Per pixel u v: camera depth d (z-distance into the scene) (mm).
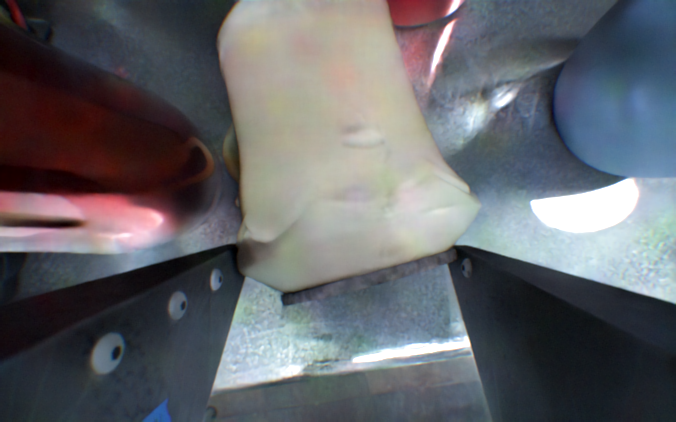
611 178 151
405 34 160
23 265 172
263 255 84
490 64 157
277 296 161
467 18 158
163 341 67
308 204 82
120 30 172
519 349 72
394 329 157
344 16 97
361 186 79
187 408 77
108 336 51
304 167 86
